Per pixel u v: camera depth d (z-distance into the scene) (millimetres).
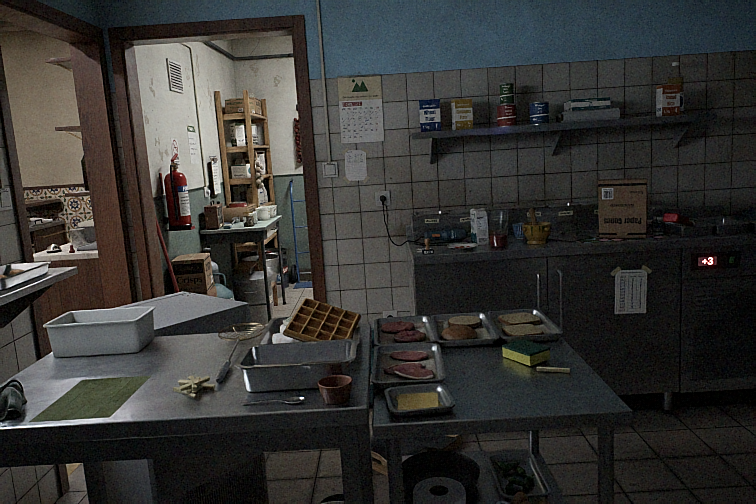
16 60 6626
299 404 1277
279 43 6587
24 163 6804
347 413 1246
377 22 3397
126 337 1679
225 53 6116
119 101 3459
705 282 2944
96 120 3430
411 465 1913
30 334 2568
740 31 3397
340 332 1608
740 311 2970
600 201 3002
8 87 6672
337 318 1652
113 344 1683
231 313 2320
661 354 3003
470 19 3392
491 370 1507
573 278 2943
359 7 3384
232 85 6502
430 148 3403
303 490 2642
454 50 3419
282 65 6624
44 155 6789
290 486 2680
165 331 2118
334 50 3422
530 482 1796
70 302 3764
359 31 3405
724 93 3452
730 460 2660
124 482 2241
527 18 3390
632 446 2832
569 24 3395
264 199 6604
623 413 1244
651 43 3409
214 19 3397
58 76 6651
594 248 2889
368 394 1320
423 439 2902
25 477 2472
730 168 3519
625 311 2968
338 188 3546
